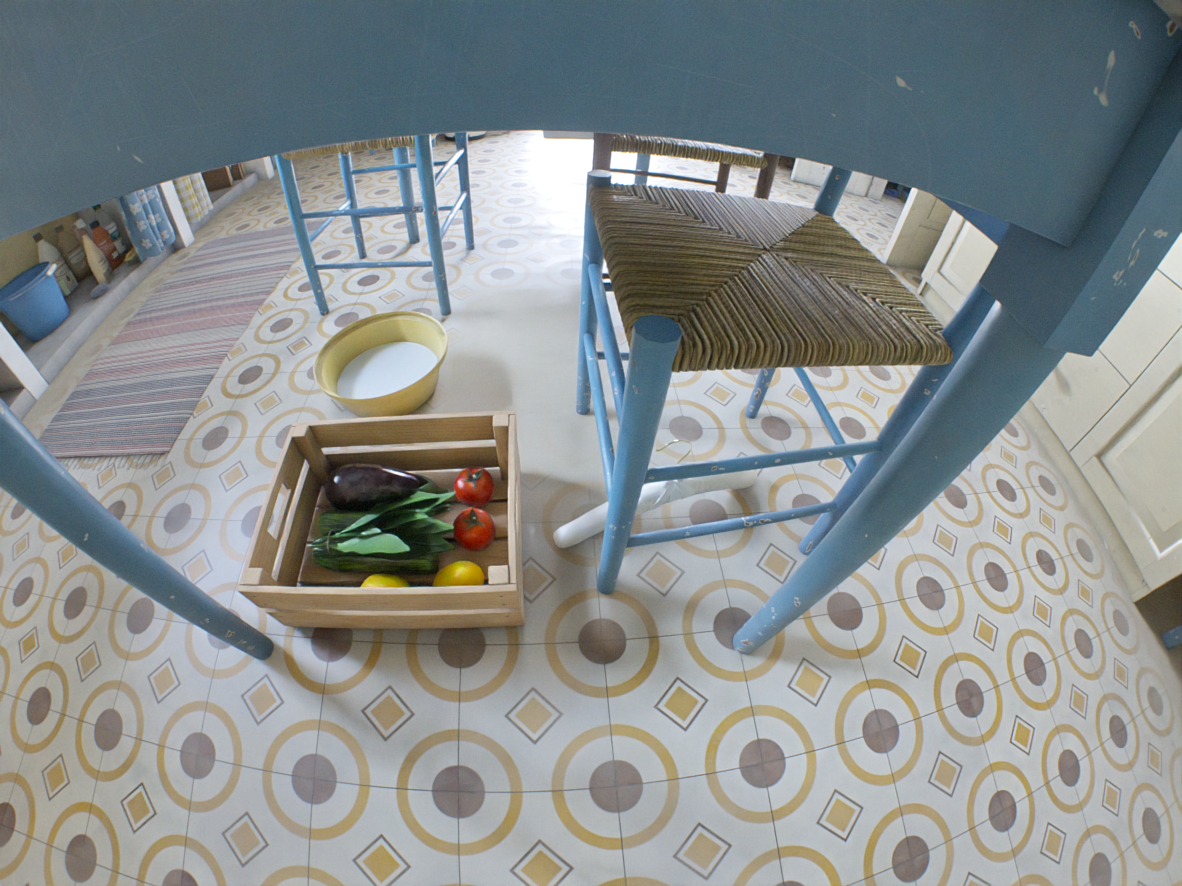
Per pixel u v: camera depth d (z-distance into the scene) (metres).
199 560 0.613
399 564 0.613
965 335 0.372
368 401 0.755
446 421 0.678
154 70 0.074
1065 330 0.163
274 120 0.098
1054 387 0.917
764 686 0.588
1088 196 0.124
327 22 0.081
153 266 1.259
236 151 0.102
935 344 0.386
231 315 1.055
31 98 0.062
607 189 0.548
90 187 0.091
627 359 0.805
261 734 0.467
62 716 0.382
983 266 1.124
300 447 0.641
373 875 0.383
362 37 0.087
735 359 0.344
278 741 0.467
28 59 0.054
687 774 0.507
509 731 0.528
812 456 0.495
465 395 0.911
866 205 2.153
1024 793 0.448
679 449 0.863
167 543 0.619
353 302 1.113
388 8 0.082
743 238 0.488
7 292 0.786
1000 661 0.602
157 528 0.633
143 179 0.097
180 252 1.352
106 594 0.531
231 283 1.170
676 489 0.704
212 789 0.400
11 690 0.370
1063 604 0.671
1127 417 0.698
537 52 0.099
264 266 1.237
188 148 0.096
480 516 0.668
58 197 0.088
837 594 0.687
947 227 1.246
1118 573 0.719
